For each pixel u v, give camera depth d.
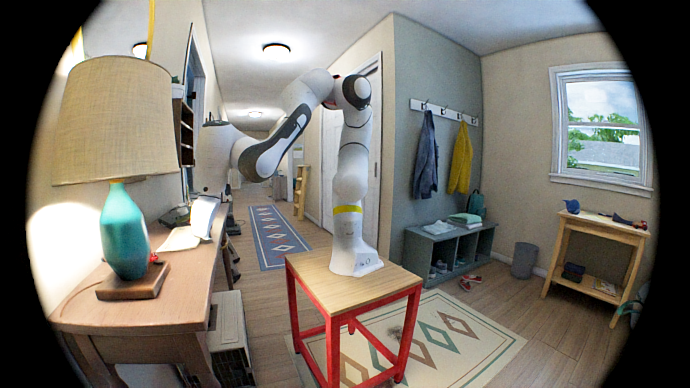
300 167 4.177
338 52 2.428
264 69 2.846
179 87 0.810
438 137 1.997
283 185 5.809
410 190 1.947
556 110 1.490
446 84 1.945
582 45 1.050
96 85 0.178
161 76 0.274
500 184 2.185
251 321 1.329
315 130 3.541
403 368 0.863
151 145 0.269
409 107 1.794
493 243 2.300
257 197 6.610
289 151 5.597
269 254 2.450
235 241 2.820
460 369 0.921
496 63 1.966
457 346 1.091
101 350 0.221
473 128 2.221
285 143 0.547
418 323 1.338
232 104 4.557
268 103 4.734
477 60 2.118
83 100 0.170
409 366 0.990
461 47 1.974
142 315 0.252
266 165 0.510
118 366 0.329
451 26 1.647
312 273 0.825
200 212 0.481
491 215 2.316
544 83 1.539
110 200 0.275
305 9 1.549
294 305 1.018
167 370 0.609
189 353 0.298
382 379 0.803
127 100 0.220
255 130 8.686
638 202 0.872
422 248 1.800
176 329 0.259
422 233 1.821
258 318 1.368
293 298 1.010
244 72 2.874
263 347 1.112
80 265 0.300
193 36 1.214
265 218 4.072
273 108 5.228
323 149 3.321
